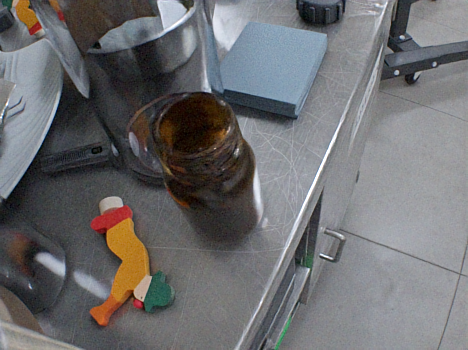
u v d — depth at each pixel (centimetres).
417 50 124.8
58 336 20.5
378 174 117.8
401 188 114.2
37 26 37.3
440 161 116.9
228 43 31.8
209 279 21.4
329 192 43.5
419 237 105.1
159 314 20.7
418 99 131.4
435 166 116.3
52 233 24.4
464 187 110.8
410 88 134.6
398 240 105.8
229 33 32.5
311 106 26.9
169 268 22.1
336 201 58.3
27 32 39.8
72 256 23.3
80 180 26.3
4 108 25.3
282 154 25.1
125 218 22.9
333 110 26.5
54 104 26.9
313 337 95.5
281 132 26.1
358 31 30.7
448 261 99.8
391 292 98.4
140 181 25.5
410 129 125.0
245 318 20.0
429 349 88.1
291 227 22.4
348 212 112.7
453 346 86.9
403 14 120.7
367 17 31.7
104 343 20.1
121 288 20.8
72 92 31.6
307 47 28.0
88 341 20.2
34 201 26.0
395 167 118.3
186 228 23.3
